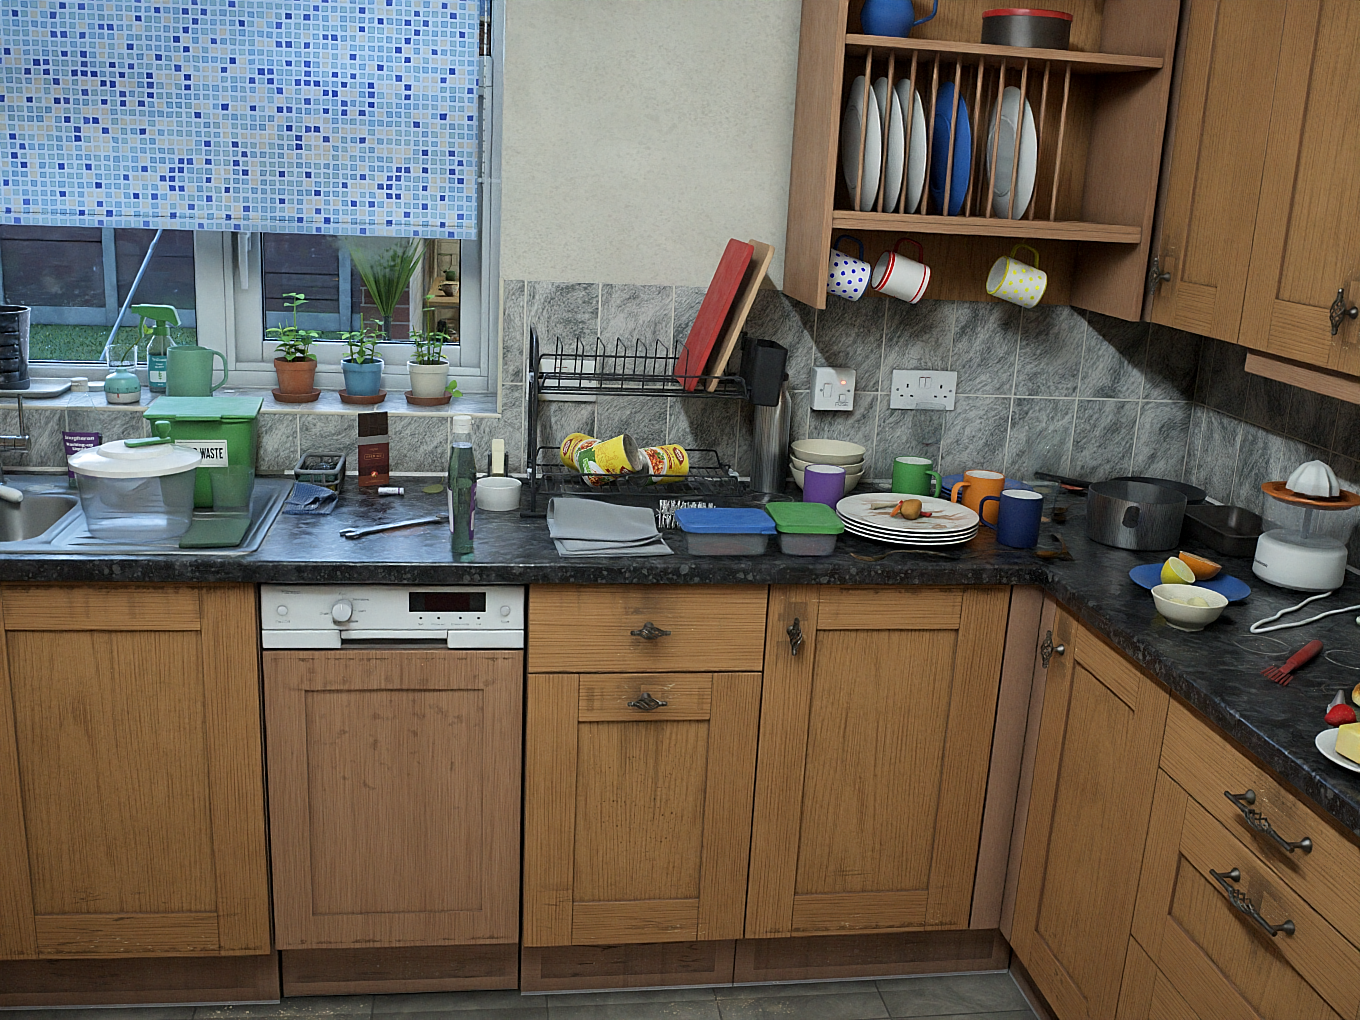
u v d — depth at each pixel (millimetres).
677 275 2703
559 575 2199
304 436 2681
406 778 2297
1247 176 2220
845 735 2390
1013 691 2408
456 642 2236
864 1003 2535
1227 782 1765
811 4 2512
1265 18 2164
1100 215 2684
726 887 2432
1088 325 2859
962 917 2525
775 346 2627
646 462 2519
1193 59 2392
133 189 2552
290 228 2611
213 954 2321
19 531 2442
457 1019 2425
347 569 2145
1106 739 2131
